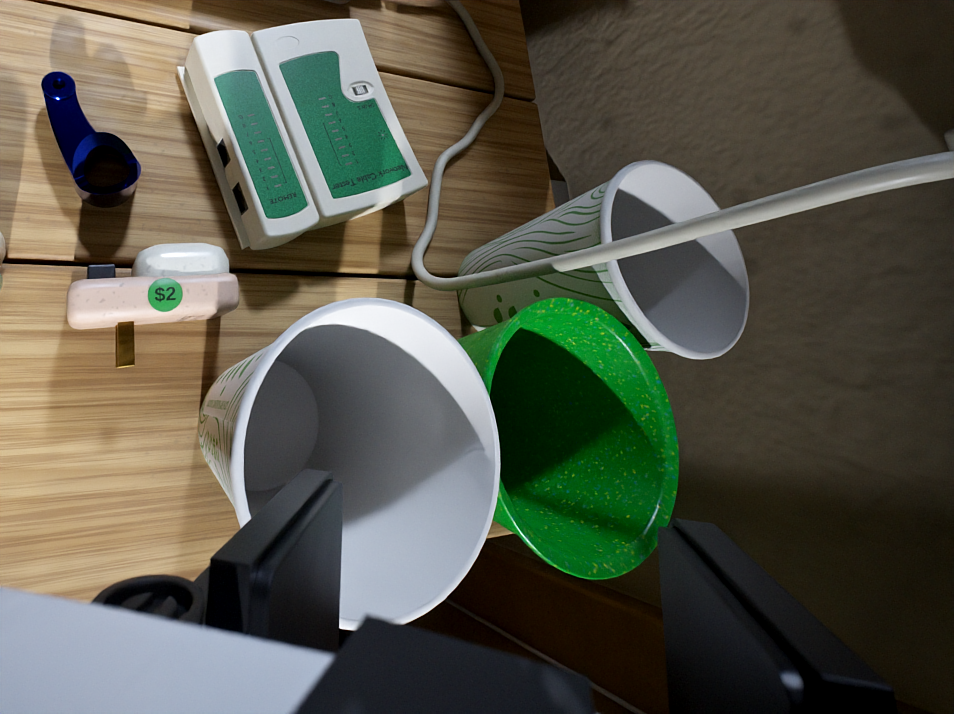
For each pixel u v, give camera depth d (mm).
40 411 210
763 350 282
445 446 175
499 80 360
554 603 362
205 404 221
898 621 228
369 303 157
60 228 233
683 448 314
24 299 220
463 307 297
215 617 62
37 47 253
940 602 218
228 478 151
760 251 288
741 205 151
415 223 305
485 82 362
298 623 72
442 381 175
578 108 407
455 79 352
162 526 214
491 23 382
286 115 263
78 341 223
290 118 263
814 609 254
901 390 234
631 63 370
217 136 262
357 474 205
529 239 252
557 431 227
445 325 293
